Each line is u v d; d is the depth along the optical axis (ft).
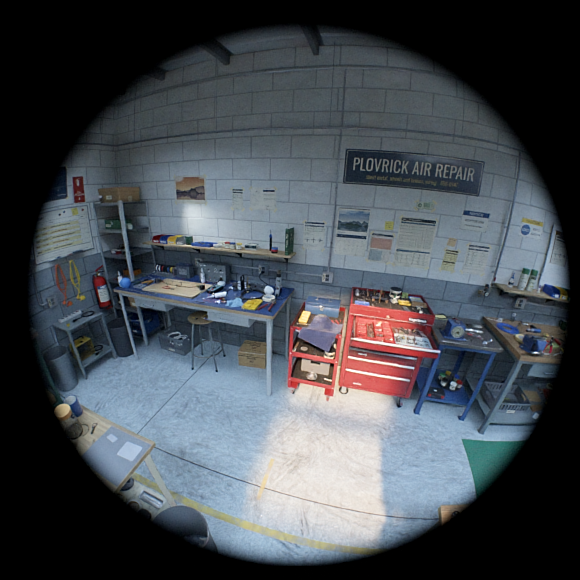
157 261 9.543
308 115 6.411
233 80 6.464
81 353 7.794
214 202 8.041
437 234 6.732
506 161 5.535
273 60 6.017
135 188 8.121
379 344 5.282
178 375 8.168
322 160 6.779
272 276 8.512
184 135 7.252
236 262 8.663
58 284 6.999
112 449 2.933
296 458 5.663
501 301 6.884
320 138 6.574
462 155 5.826
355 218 7.128
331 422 6.751
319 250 7.761
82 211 7.447
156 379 7.869
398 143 6.139
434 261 7.015
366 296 7.196
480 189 6.005
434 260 7.005
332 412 7.097
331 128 6.265
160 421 6.318
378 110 5.952
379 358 6.832
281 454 5.745
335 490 4.938
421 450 5.876
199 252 8.869
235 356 9.419
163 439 5.802
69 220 7.017
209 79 6.507
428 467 5.402
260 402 7.326
